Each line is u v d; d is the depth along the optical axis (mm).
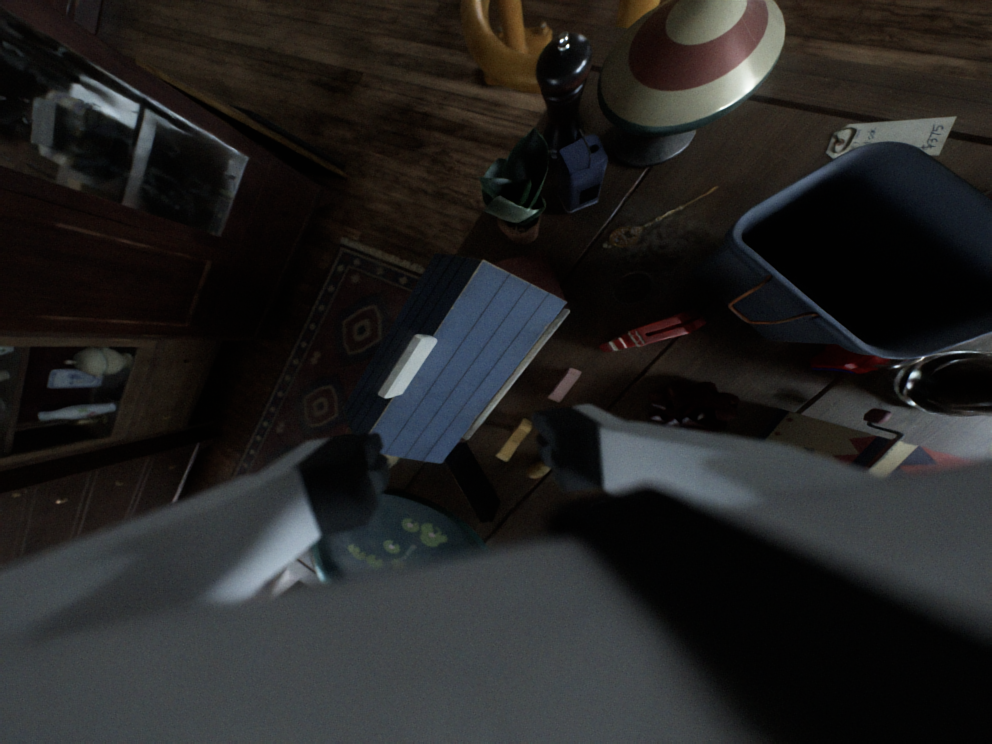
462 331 257
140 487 1565
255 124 958
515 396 440
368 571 564
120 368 1282
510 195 315
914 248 224
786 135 316
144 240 902
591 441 50
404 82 1197
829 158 308
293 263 1476
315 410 1547
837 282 293
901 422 317
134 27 1597
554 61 248
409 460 510
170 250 968
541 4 1021
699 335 362
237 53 1420
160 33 1548
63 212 749
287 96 1367
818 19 827
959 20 753
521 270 366
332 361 1474
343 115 1295
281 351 1572
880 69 289
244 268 1210
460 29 1109
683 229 353
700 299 357
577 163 299
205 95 871
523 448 446
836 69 298
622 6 535
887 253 240
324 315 1454
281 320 1546
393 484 527
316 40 1289
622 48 259
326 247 1406
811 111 310
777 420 339
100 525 1521
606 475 50
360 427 304
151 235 908
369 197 1307
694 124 263
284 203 1169
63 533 1388
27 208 703
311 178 1384
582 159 297
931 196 200
